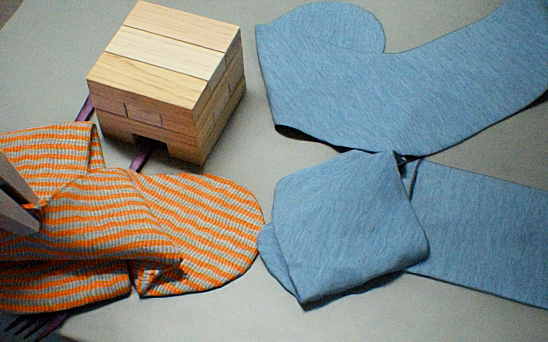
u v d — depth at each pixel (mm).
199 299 578
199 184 624
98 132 658
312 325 565
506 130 647
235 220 606
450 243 593
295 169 634
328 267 570
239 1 730
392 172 585
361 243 578
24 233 552
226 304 575
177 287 579
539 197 610
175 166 639
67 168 622
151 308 576
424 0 724
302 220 587
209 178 627
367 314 568
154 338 564
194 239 599
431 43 694
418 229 581
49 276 578
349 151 630
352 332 561
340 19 712
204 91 601
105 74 609
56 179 617
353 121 652
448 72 677
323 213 584
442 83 671
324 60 682
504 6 705
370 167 588
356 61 683
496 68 677
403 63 683
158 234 570
